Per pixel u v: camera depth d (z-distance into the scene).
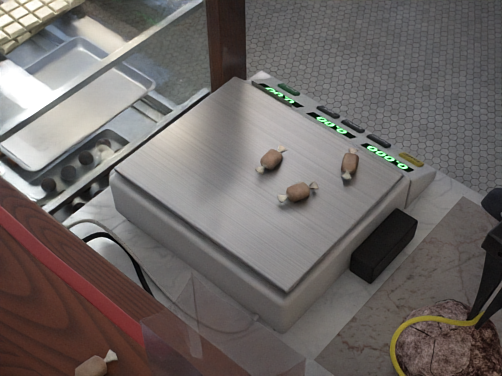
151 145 1.020
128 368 0.739
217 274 0.947
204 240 0.935
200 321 0.954
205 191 0.968
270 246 0.912
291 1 2.889
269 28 2.787
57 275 0.808
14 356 0.748
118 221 1.062
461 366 0.817
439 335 0.832
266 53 2.698
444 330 0.836
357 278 0.998
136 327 0.767
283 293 0.885
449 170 2.337
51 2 1.097
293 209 0.948
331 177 0.980
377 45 2.719
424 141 2.416
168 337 0.760
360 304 0.973
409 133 2.440
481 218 1.058
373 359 0.922
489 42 2.723
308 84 2.592
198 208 0.950
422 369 0.823
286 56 2.686
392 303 0.972
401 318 0.958
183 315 0.965
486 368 0.825
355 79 2.606
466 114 2.492
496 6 2.856
